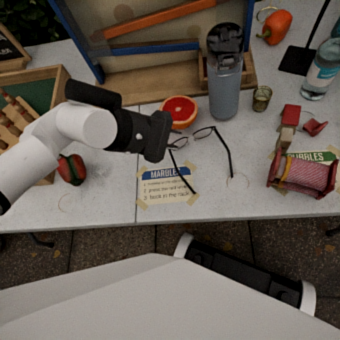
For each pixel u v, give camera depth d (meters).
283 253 1.241
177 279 0.072
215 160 0.691
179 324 0.057
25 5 0.995
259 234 1.294
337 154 0.633
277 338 0.060
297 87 0.728
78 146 0.799
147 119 0.534
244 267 1.077
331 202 0.595
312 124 0.656
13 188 0.370
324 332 0.066
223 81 0.581
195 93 0.767
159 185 0.694
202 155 0.704
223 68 0.545
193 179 0.682
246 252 1.274
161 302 0.062
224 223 1.347
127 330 0.052
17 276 1.459
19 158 0.373
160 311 0.059
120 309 0.057
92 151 0.781
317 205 0.599
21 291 0.067
